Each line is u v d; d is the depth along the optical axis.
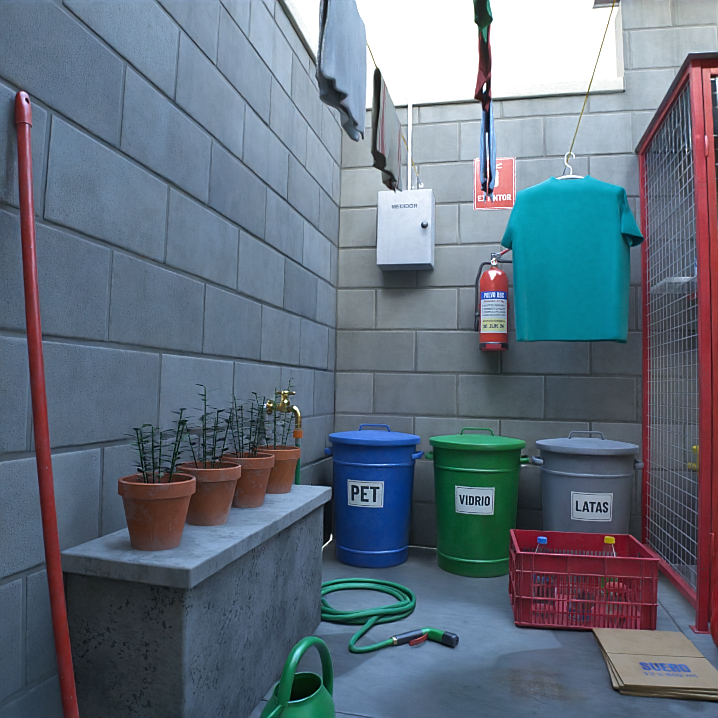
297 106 2.337
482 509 2.323
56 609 0.865
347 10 1.406
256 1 1.916
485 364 2.770
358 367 2.911
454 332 2.813
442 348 2.821
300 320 2.422
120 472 1.251
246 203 1.876
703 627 1.778
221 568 1.117
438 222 2.862
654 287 2.513
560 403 2.681
